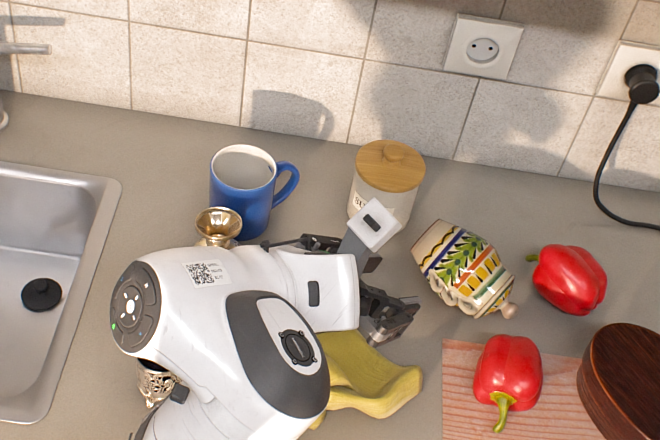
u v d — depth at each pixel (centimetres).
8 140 118.7
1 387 110.8
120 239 110.2
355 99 121.0
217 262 70.9
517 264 116.3
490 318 109.8
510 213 122.3
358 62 116.5
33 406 93.7
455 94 119.0
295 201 118.4
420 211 120.2
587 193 127.0
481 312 105.3
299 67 117.9
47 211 118.9
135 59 119.1
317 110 123.0
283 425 65.9
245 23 113.5
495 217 121.4
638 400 97.4
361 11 110.8
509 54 112.3
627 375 99.4
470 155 126.7
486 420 100.1
